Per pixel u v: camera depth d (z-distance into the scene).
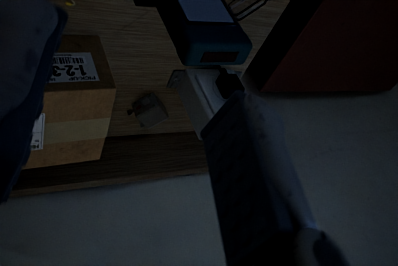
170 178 0.789
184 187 0.790
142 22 0.561
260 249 0.069
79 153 0.581
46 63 0.060
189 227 0.738
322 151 1.035
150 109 0.681
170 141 0.802
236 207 0.077
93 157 0.603
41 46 0.061
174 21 0.391
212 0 0.423
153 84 0.677
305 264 0.062
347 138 1.116
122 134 0.760
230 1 0.591
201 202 0.784
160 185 0.770
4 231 0.605
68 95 0.478
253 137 0.080
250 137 0.080
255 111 0.085
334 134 1.103
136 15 0.547
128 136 0.767
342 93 1.257
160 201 0.748
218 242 0.743
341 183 0.987
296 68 0.995
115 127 0.734
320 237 0.069
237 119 0.086
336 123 1.140
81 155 0.587
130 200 0.724
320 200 0.920
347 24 0.927
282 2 0.634
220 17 0.409
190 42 0.370
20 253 0.595
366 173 1.052
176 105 0.750
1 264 0.576
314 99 1.172
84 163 0.692
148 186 0.758
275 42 0.964
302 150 1.006
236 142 0.083
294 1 0.904
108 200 0.706
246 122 0.083
